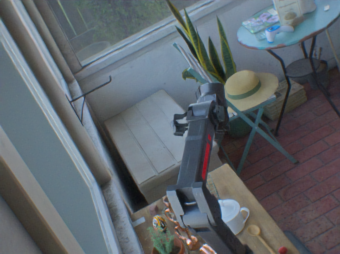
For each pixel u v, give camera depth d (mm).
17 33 1732
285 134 3286
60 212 1268
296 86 3466
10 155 657
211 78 3116
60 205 1311
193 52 3224
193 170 1148
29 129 1422
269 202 2839
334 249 2414
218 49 3396
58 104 1871
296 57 3585
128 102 3366
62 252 688
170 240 1489
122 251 1679
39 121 1660
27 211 649
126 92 3334
